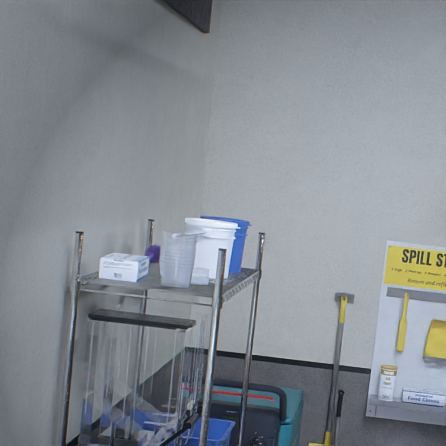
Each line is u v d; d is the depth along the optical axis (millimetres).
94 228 3814
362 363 5984
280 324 5965
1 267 2935
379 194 5869
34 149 3086
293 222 5895
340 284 5932
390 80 5794
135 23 4035
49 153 3222
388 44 5771
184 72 5026
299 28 5768
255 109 5824
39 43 3020
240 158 5857
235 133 5841
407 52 5775
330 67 5791
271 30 5772
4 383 3072
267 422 4828
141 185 4444
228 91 5815
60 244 3440
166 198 4966
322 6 5752
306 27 5767
